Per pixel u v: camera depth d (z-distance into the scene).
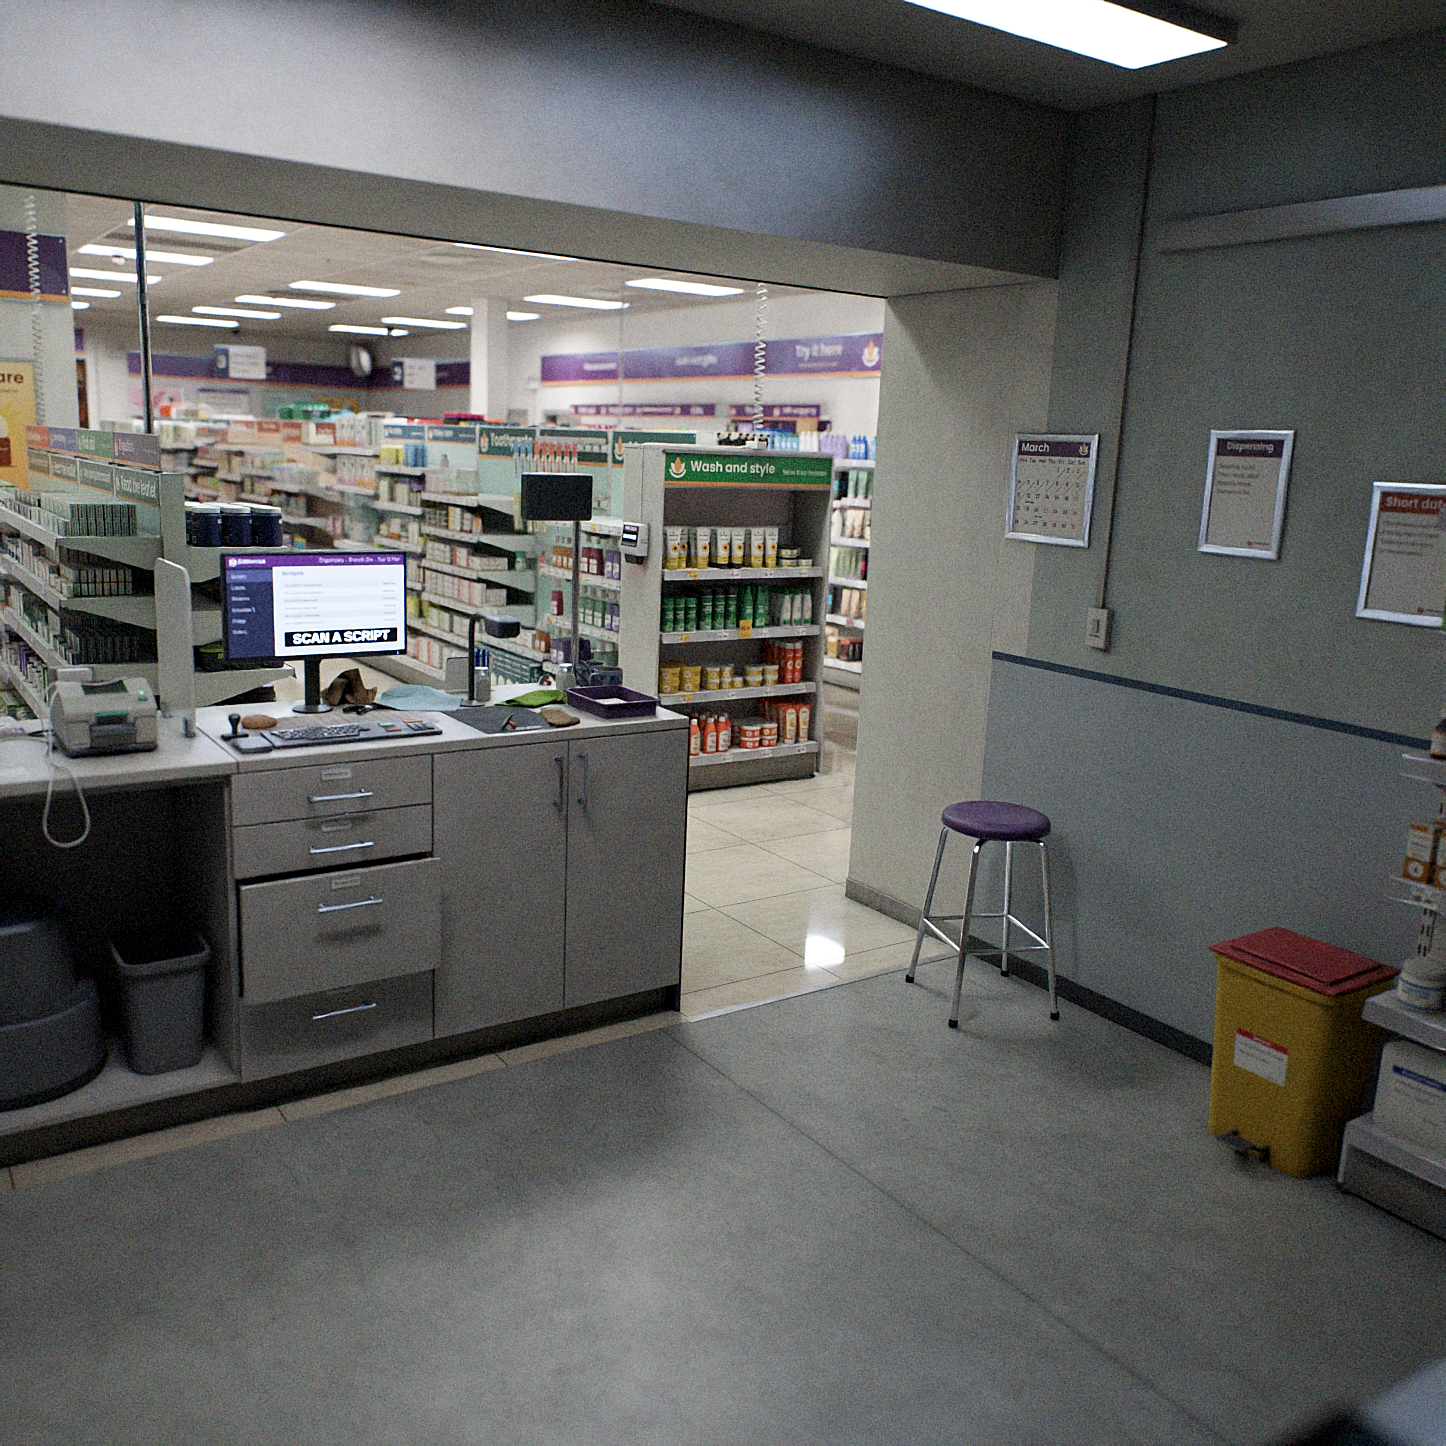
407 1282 2.654
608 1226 2.872
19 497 5.911
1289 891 3.506
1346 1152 3.117
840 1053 3.743
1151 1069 3.726
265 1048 3.236
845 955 4.473
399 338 23.089
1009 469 4.206
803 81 3.342
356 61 2.724
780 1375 2.433
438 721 3.564
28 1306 2.534
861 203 3.516
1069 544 4.010
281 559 3.450
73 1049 3.109
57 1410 2.272
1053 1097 3.538
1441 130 3.029
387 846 3.316
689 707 6.747
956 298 4.337
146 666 4.894
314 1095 3.382
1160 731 3.806
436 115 2.838
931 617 4.558
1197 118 3.547
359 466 9.615
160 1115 3.189
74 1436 2.215
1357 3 2.881
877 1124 3.357
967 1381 2.438
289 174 2.842
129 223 10.924
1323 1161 3.210
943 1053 3.771
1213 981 3.726
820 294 13.796
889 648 4.752
